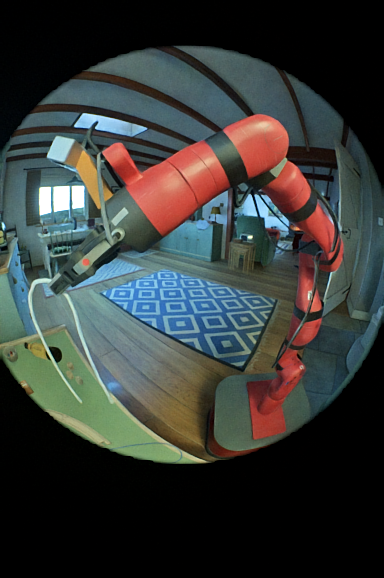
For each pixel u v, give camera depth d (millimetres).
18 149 1627
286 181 208
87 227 3129
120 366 1105
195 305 2029
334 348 1070
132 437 266
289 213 249
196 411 776
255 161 170
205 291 2393
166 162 172
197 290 2422
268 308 1910
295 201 224
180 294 2299
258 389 639
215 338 1459
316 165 3405
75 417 276
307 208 229
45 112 1140
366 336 736
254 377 728
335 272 1442
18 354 421
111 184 4301
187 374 1078
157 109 1801
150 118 2050
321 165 3302
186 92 1413
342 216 1283
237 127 155
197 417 731
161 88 1318
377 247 1125
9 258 676
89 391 398
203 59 799
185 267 3401
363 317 1282
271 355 1197
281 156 169
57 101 1036
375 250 1153
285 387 418
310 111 1217
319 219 245
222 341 1416
